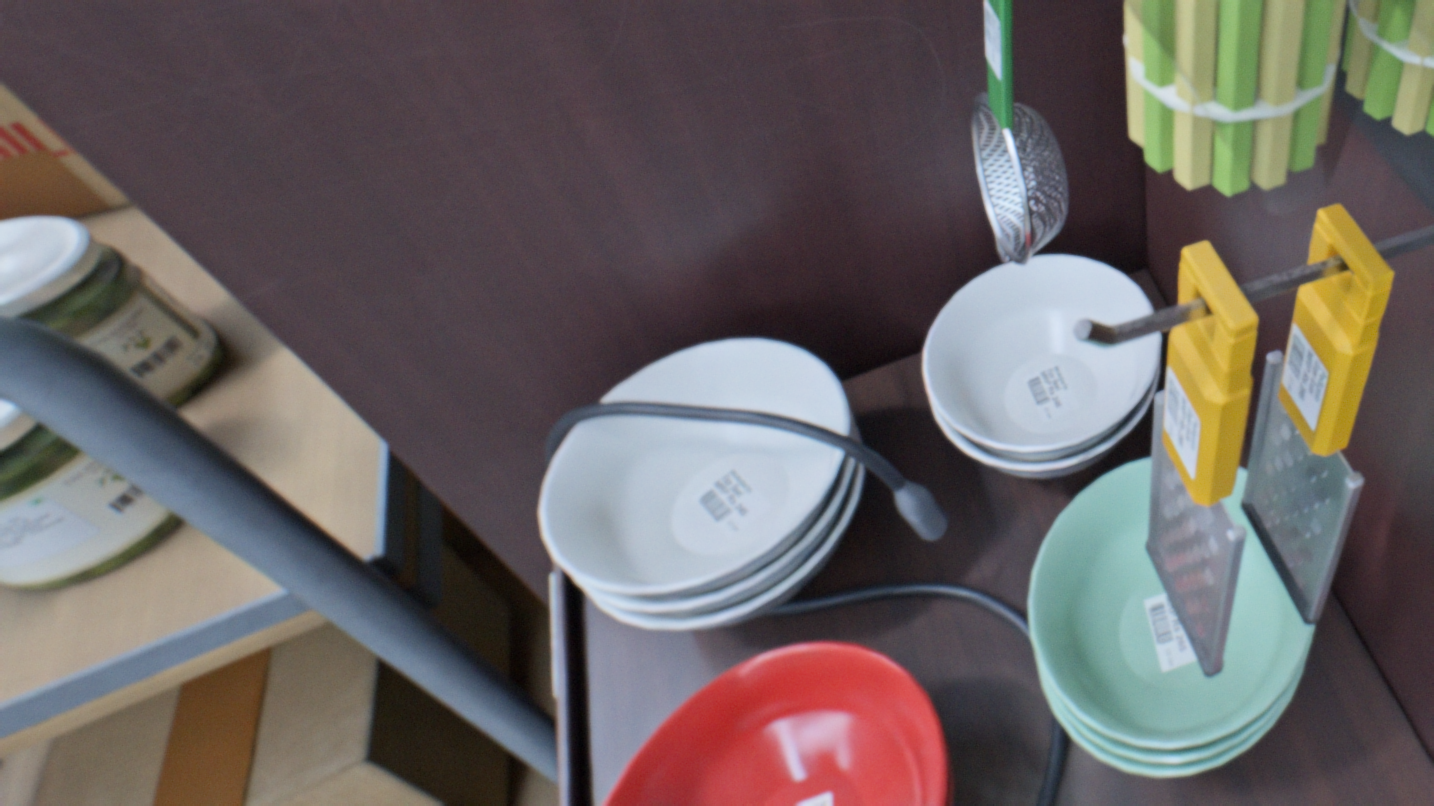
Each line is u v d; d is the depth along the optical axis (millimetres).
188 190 362
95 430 410
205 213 369
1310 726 472
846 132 486
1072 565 442
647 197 453
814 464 481
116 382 411
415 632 565
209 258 379
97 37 324
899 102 491
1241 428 252
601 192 440
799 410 495
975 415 524
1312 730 471
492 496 513
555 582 480
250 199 373
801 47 446
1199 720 411
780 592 439
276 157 369
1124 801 444
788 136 471
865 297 560
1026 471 495
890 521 526
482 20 374
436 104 384
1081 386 556
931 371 507
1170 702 422
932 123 509
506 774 942
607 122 422
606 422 458
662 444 478
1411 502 408
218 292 685
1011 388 551
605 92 414
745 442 492
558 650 459
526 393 485
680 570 441
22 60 319
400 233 407
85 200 715
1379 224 365
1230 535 265
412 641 566
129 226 718
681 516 466
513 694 647
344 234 397
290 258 393
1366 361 265
